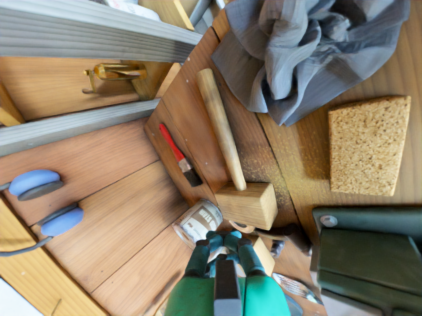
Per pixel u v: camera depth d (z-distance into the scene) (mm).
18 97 280
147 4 283
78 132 343
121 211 396
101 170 382
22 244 234
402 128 98
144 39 197
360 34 96
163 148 457
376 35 96
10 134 230
